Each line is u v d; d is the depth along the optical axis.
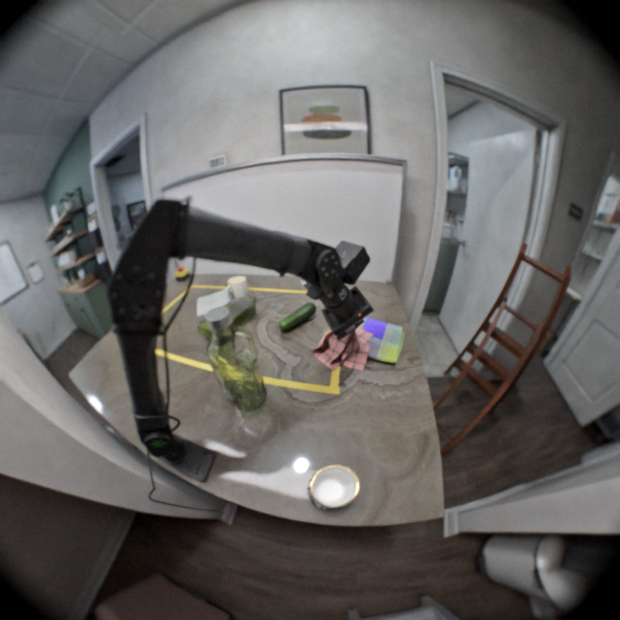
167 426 0.231
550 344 1.121
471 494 0.520
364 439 0.335
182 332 0.642
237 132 0.689
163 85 0.458
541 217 0.489
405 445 0.307
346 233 0.822
